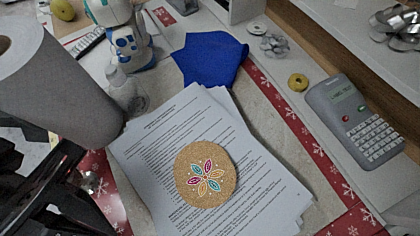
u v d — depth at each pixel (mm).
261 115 395
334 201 315
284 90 420
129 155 327
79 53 499
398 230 292
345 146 343
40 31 210
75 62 267
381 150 312
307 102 389
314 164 345
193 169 296
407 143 331
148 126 348
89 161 380
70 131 297
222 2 556
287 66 448
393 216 283
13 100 203
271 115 394
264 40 488
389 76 211
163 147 329
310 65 445
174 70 459
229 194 277
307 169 343
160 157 322
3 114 532
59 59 228
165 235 281
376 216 302
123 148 333
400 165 334
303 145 365
